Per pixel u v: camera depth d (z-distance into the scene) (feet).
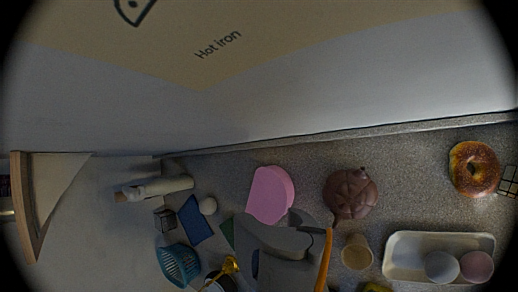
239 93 0.290
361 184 0.830
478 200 0.547
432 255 0.619
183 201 2.043
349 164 0.995
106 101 0.237
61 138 0.440
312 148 1.134
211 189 1.721
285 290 0.304
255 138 1.088
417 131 0.749
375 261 0.867
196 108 0.352
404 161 0.811
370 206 0.810
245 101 0.337
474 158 0.537
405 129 0.718
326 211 1.072
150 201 2.199
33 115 0.204
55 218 1.136
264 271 0.394
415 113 0.522
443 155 0.682
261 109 0.407
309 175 1.145
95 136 0.501
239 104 0.353
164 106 0.312
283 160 1.258
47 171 0.721
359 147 0.961
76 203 1.363
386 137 0.870
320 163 1.102
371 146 0.920
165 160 2.308
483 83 0.199
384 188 0.872
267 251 0.442
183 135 0.710
